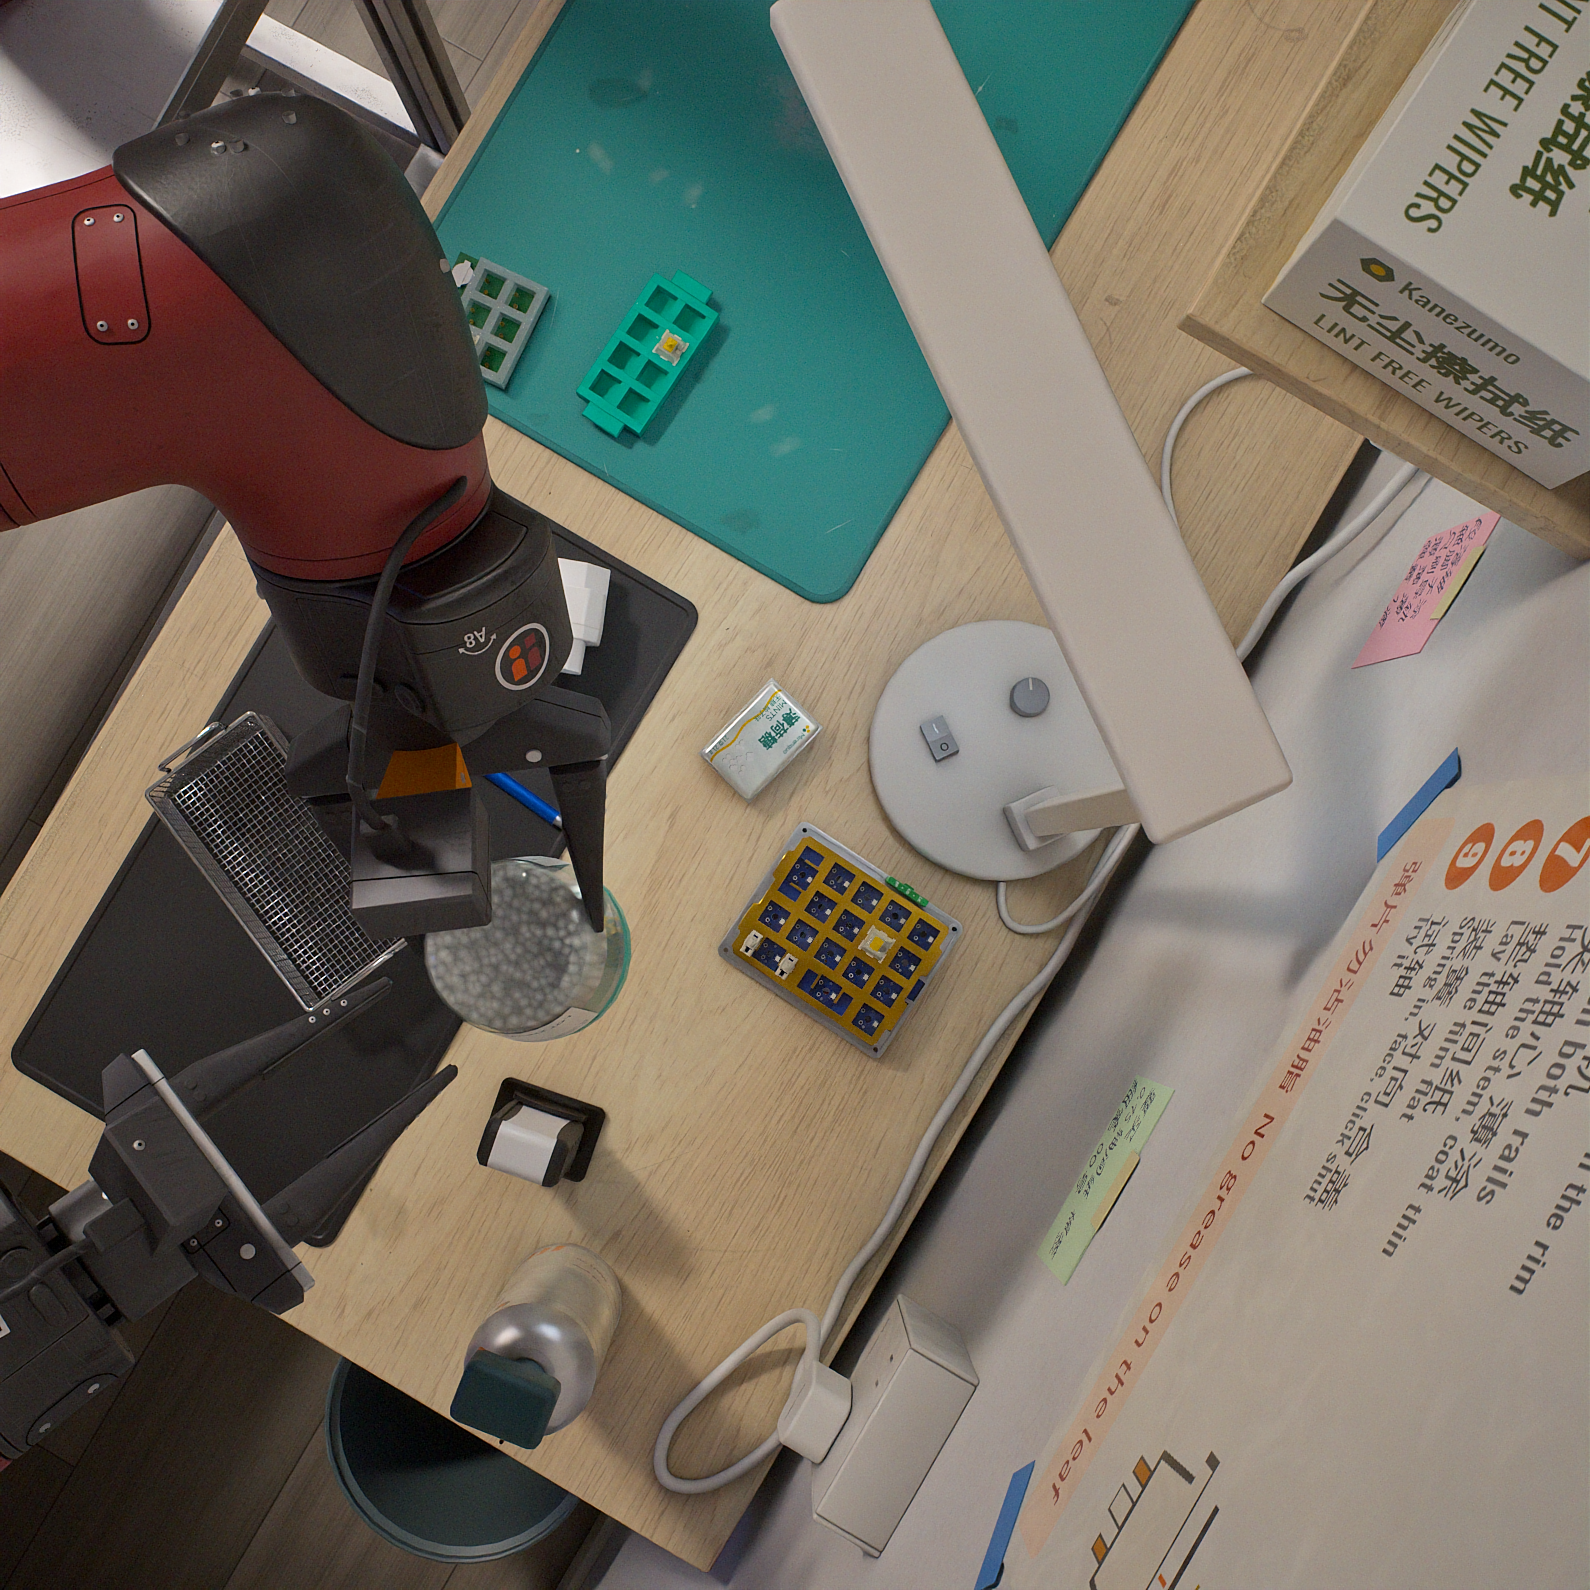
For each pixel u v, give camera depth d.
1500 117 0.490
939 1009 0.974
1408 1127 0.456
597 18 0.993
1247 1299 0.494
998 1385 0.689
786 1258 0.969
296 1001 0.973
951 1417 0.715
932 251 0.570
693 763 0.979
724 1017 0.974
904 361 0.985
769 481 0.982
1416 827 0.581
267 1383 1.699
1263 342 0.563
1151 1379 0.531
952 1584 0.608
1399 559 0.818
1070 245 0.990
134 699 0.982
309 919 0.975
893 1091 0.972
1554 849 0.466
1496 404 0.530
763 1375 0.966
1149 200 0.991
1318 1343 0.436
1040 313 0.569
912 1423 0.715
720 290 0.987
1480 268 0.488
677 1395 0.966
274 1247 0.657
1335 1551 0.373
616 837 0.978
